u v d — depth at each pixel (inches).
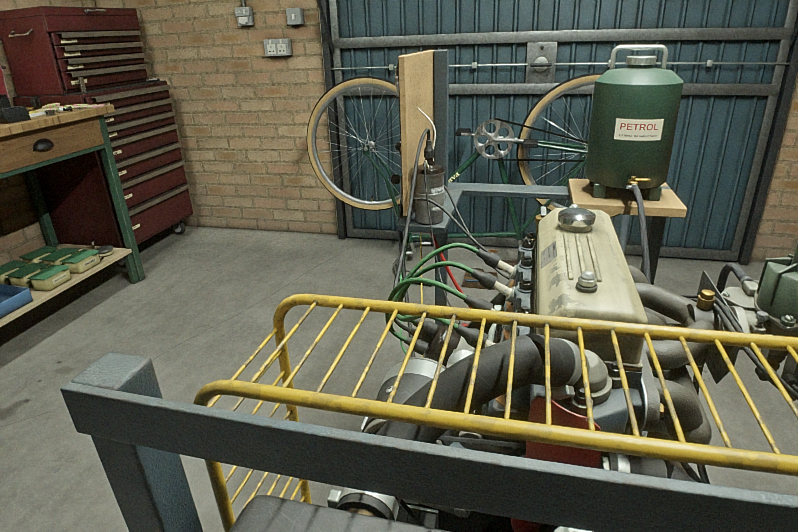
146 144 110.86
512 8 94.48
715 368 23.98
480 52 99.15
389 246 117.05
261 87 114.27
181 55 115.90
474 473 8.02
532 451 17.04
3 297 83.53
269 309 92.10
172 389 71.73
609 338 18.72
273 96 114.40
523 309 22.44
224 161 124.69
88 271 92.52
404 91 36.04
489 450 20.43
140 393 10.61
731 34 86.09
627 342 18.60
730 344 13.57
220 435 9.23
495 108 102.77
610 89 38.72
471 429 10.99
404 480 8.49
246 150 121.89
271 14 106.91
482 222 113.65
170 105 117.32
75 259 91.54
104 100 96.97
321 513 12.62
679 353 21.20
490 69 99.98
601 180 41.58
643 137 38.65
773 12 83.77
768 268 21.94
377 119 110.00
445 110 46.20
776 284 21.33
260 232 128.92
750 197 96.11
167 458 11.60
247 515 12.65
